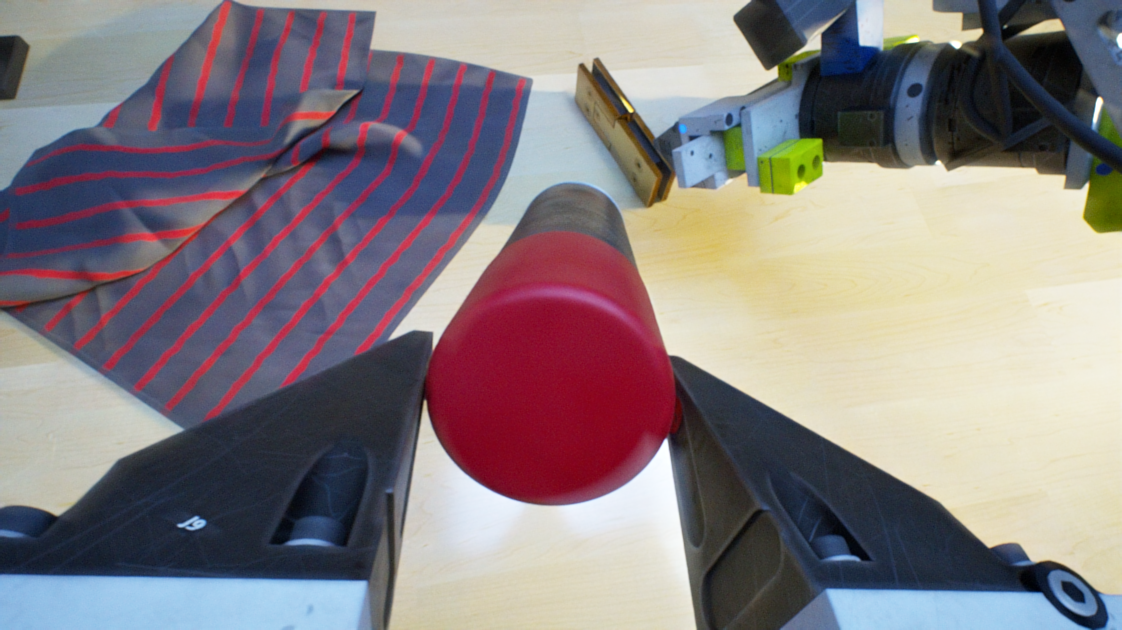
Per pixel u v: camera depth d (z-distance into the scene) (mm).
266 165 425
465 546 351
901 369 419
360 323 401
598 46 523
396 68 494
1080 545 379
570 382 94
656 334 94
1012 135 227
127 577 50
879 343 426
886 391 412
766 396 403
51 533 55
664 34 536
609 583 349
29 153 436
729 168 311
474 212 443
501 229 440
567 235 123
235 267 410
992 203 486
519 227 159
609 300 90
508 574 347
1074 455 403
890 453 394
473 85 493
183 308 396
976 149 255
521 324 90
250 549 57
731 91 514
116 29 489
